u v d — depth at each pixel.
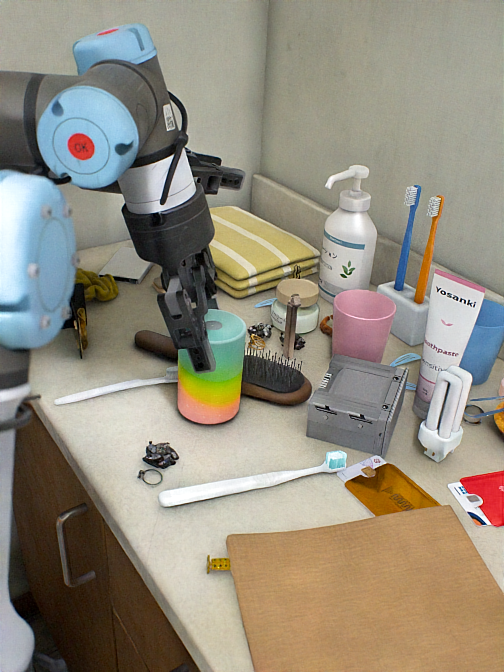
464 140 0.810
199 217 0.573
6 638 0.296
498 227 0.803
